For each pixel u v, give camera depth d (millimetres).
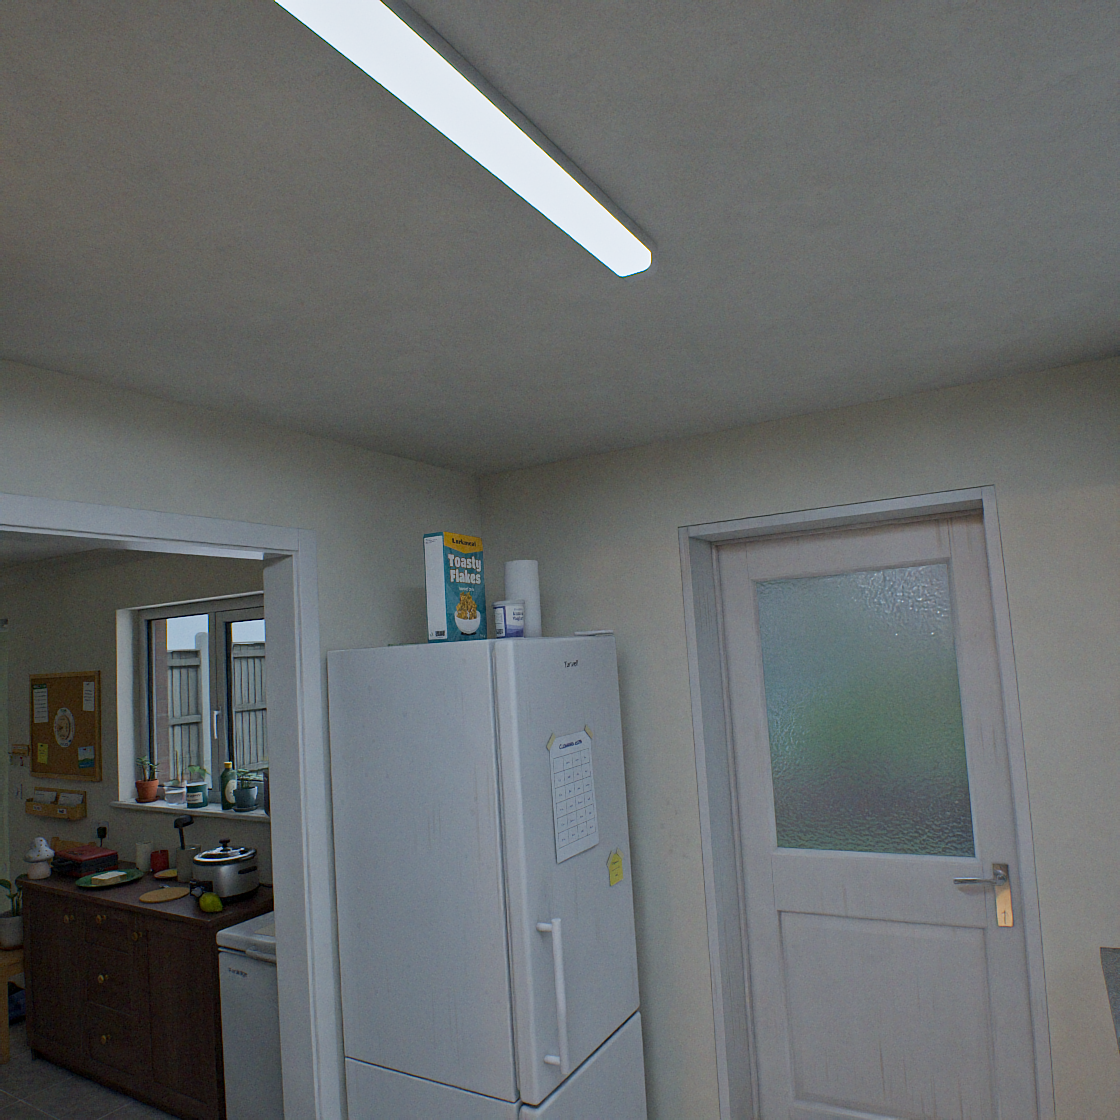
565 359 1776
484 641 1904
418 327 1548
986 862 2242
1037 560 2025
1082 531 1978
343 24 717
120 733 3947
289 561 2140
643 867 2509
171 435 1854
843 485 2279
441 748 1947
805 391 2122
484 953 1851
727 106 947
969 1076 2224
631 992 2191
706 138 1008
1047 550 2015
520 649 1899
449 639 2041
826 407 2287
